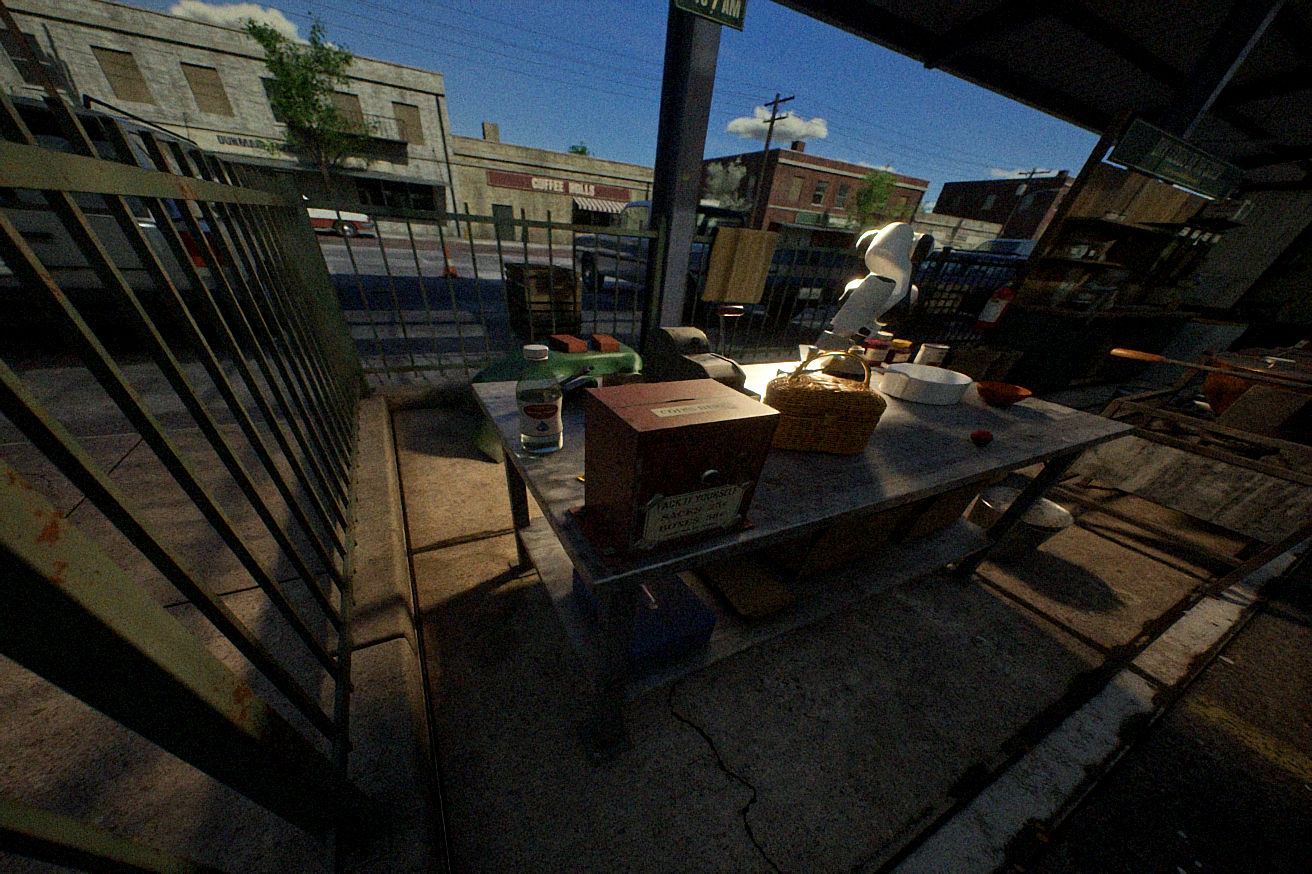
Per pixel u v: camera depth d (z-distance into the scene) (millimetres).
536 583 1332
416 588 1280
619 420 411
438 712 962
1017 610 1389
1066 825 859
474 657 1090
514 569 1371
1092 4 4956
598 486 514
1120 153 2817
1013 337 3402
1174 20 5234
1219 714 1107
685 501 473
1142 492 1622
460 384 2574
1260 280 4657
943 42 5545
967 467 798
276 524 678
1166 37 5555
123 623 297
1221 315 4936
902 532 1287
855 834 819
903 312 1176
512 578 1343
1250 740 1050
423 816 712
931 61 5695
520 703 994
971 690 1115
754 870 760
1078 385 4153
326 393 1349
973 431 912
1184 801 915
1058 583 1524
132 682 318
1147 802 908
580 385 955
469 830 780
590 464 521
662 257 2624
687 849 779
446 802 815
